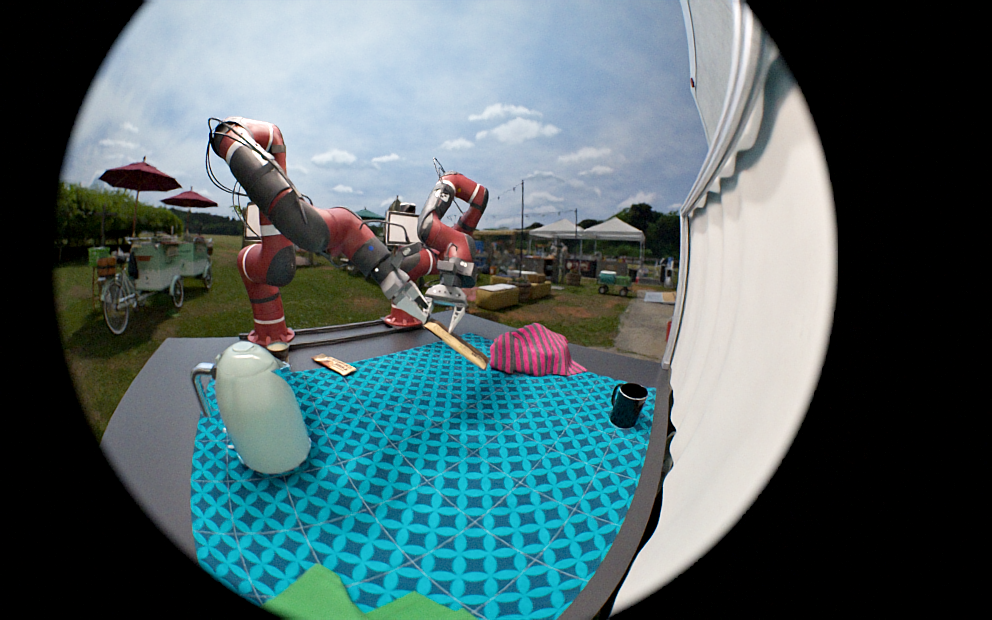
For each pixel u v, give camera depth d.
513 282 5.297
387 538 0.164
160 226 5.479
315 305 3.688
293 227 0.365
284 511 0.156
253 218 0.726
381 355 0.828
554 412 0.491
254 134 0.421
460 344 0.540
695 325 0.392
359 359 0.774
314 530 0.143
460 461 0.352
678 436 0.224
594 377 0.635
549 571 0.084
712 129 0.574
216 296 3.191
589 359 0.775
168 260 1.999
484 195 1.000
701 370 0.269
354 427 0.425
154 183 1.739
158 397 0.206
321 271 8.396
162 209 5.675
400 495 0.258
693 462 0.113
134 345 0.772
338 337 0.902
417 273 1.101
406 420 0.477
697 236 0.446
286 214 0.357
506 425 0.462
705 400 0.190
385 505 0.231
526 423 0.462
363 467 0.311
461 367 0.772
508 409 0.527
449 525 0.200
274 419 0.245
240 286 4.265
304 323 2.821
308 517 0.164
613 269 9.054
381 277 0.508
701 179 0.274
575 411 0.479
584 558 0.086
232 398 0.210
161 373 0.290
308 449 0.299
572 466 0.298
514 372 0.722
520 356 0.739
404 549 0.147
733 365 0.127
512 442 0.401
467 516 0.218
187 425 0.207
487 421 0.482
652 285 7.302
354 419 0.453
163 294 2.366
